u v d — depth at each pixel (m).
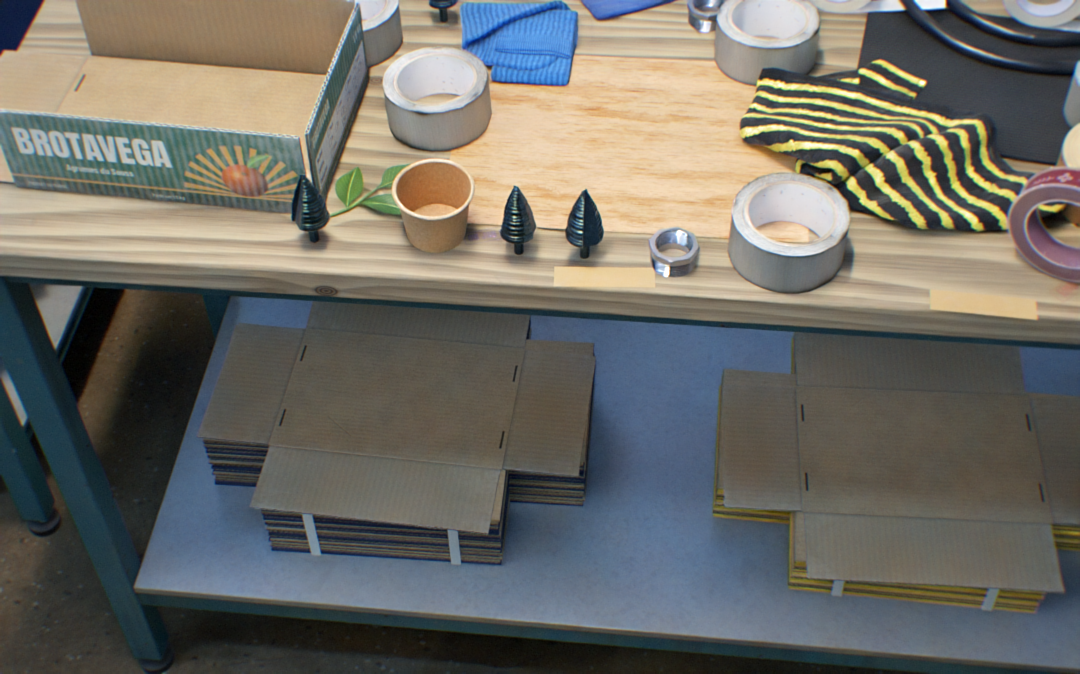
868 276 1.319
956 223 1.335
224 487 1.970
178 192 1.399
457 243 1.360
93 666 2.047
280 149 1.334
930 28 1.523
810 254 1.272
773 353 2.091
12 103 1.518
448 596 1.846
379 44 1.528
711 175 1.411
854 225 1.362
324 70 1.526
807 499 1.837
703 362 2.085
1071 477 1.846
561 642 2.046
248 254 1.365
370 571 1.874
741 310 1.319
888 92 1.466
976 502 1.825
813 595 1.828
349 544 1.873
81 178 1.408
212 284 1.378
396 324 2.012
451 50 1.476
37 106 1.513
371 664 2.033
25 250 1.379
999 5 1.575
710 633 1.798
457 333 1.997
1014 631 1.785
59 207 1.417
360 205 1.404
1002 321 1.290
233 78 1.532
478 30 1.549
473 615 1.826
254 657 2.047
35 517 2.162
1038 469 1.855
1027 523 1.803
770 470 1.869
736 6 1.511
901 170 1.360
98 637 2.077
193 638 2.070
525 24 1.554
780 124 1.407
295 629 2.074
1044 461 1.863
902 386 1.952
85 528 1.779
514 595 1.843
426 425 1.893
